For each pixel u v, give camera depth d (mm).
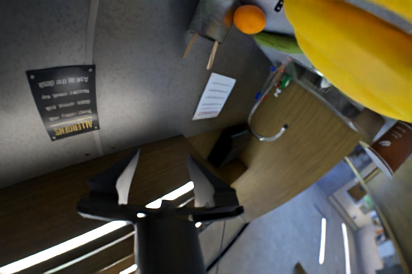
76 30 87
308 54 69
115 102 236
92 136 239
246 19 139
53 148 165
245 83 556
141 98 281
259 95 536
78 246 121
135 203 257
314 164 681
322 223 2445
